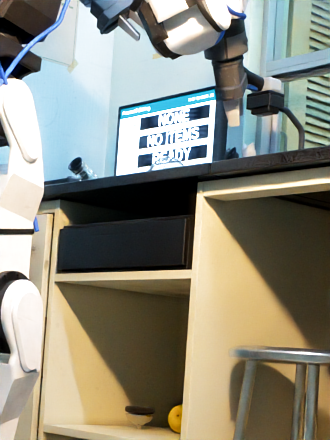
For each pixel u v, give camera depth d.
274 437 2.146
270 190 1.885
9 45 1.716
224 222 2.046
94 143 3.137
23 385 1.760
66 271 2.338
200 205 2.010
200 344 2.007
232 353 1.936
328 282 2.253
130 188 2.175
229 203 2.054
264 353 1.851
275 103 2.338
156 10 1.704
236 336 2.071
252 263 2.098
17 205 1.765
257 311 2.109
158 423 2.574
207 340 2.019
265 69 2.734
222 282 2.044
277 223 2.146
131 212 2.529
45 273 2.375
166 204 2.360
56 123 3.045
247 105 2.377
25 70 1.796
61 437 2.383
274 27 2.756
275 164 1.821
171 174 2.031
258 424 2.115
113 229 2.200
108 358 2.470
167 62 2.976
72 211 2.397
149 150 2.777
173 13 1.701
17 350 1.726
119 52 3.154
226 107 2.050
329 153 1.727
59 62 3.048
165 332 2.586
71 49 3.076
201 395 2.010
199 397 2.007
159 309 2.573
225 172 1.919
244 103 2.721
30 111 1.737
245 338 2.087
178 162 2.268
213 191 1.985
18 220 1.779
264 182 1.884
